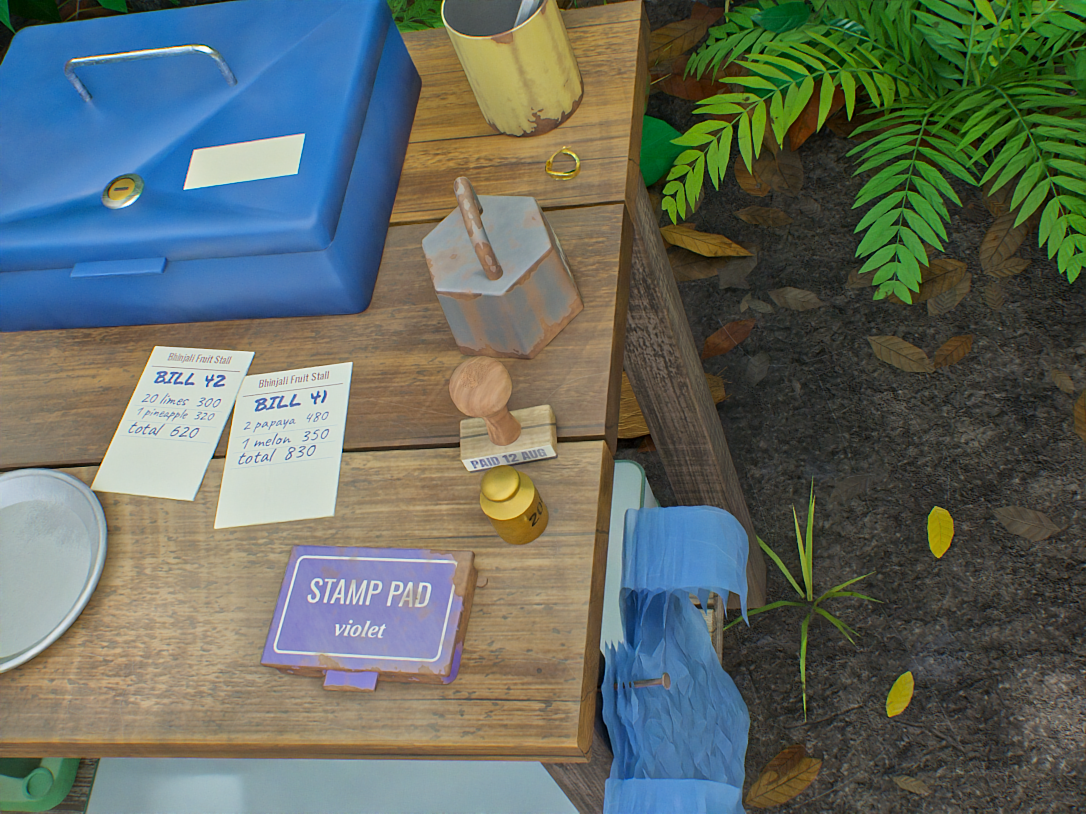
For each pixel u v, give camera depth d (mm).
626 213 861
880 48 1725
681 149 1871
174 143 866
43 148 896
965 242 1730
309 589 750
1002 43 1742
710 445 1282
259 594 779
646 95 1864
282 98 862
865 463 1607
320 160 824
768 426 1665
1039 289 1668
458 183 777
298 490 808
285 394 848
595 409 786
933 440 1600
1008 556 1505
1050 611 1462
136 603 797
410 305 862
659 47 2042
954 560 1518
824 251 1778
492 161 908
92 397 890
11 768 1398
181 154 859
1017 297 1670
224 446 841
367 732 718
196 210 829
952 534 1532
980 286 1691
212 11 926
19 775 1392
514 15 912
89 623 798
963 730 1421
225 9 923
